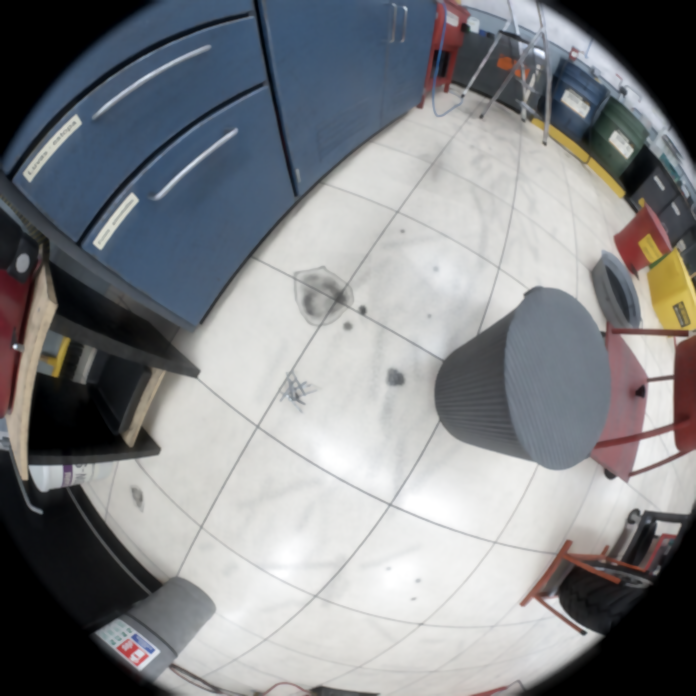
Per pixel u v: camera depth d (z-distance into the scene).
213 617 0.395
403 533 0.527
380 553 0.511
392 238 0.754
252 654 0.326
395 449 0.592
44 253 0.190
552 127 1.085
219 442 0.597
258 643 0.363
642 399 0.436
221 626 0.380
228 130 0.303
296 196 0.688
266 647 0.357
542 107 1.049
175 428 0.603
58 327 0.186
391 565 0.498
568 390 0.287
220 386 0.637
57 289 0.216
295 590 0.470
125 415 0.435
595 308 0.694
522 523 0.505
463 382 0.448
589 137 0.840
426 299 0.697
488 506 0.535
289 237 0.760
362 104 0.583
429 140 0.936
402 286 0.708
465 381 0.438
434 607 0.433
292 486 0.568
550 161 0.999
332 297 0.699
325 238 0.756
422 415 0.614
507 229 0.778
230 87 0.236
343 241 0.751
